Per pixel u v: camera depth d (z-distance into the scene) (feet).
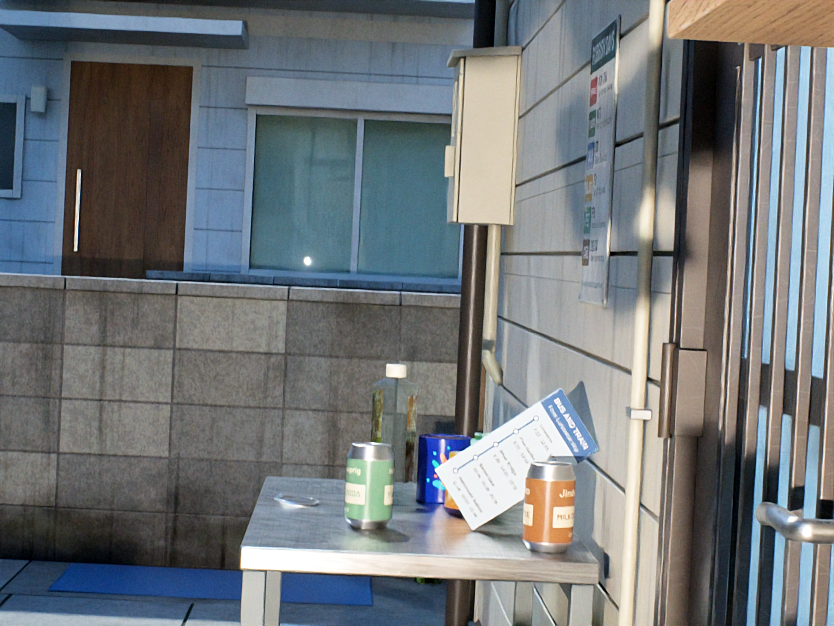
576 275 10.723
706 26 3.359
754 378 6.075
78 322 24.481
